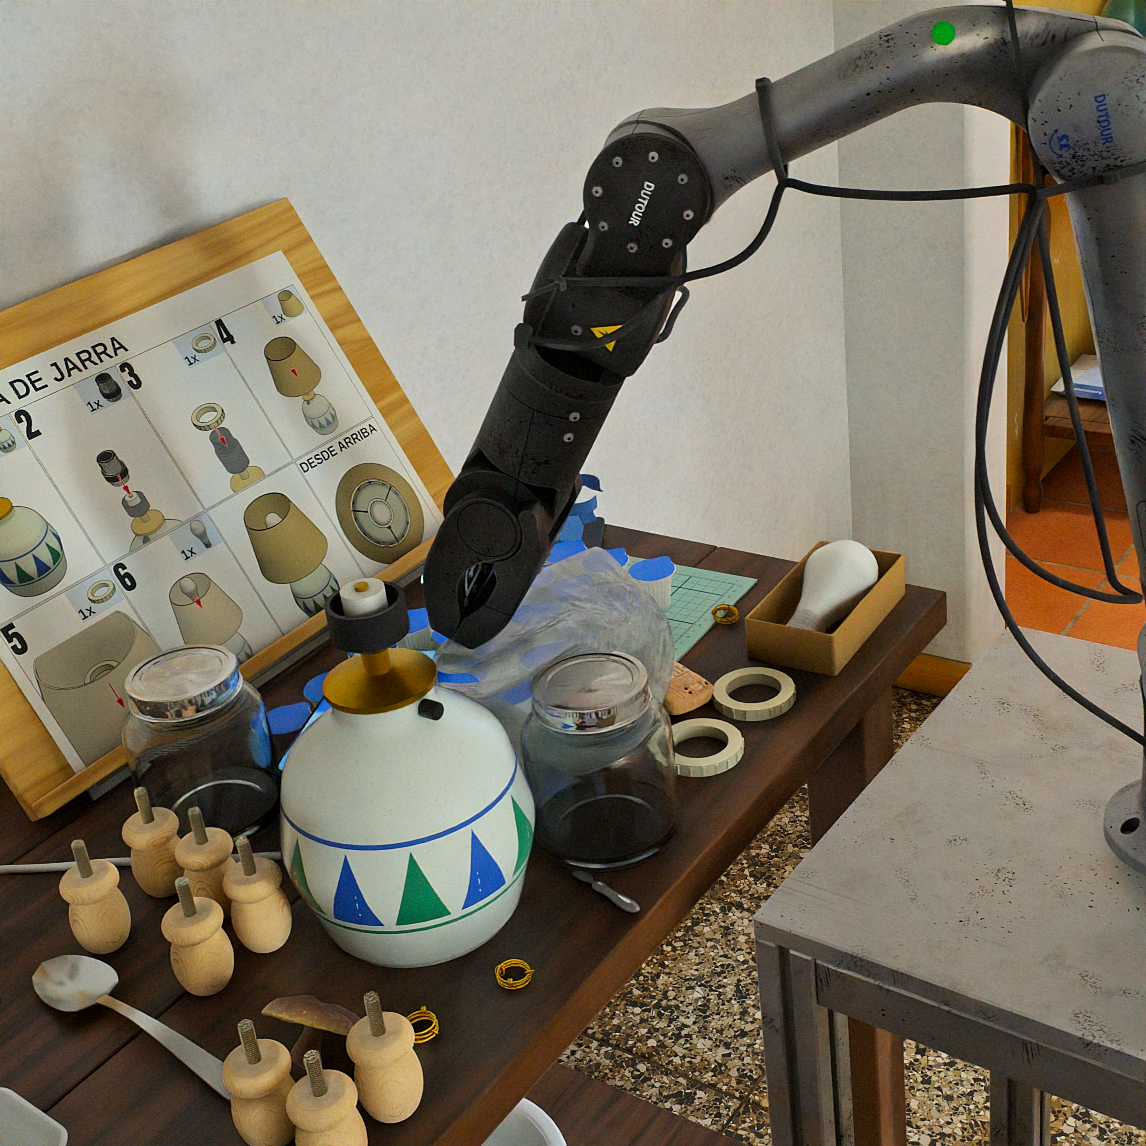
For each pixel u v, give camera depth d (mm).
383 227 1627
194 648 1128
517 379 924
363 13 1552
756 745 1149
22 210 1286
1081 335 3403
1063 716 1129
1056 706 1140
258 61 1457
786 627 1218
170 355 1340
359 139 1578
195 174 1421
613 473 2048
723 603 1329
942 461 2505
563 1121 1761
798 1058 1014
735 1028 2083
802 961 972
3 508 1206
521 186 1794
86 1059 948
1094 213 809
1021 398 3183
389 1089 855
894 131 2314
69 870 1019
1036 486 3209
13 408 1235
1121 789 1032
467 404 1787
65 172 1312
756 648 1243
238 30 1432
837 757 1337
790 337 2364
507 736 991
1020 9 803
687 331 2129
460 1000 953
